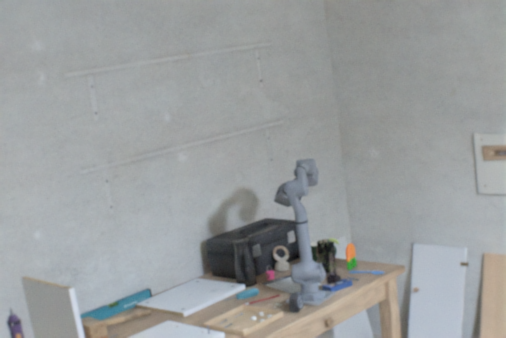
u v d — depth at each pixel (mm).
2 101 3029
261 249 3667
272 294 3397
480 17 3795
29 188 3130
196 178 3751
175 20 3625
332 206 4462
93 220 3352
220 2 3816
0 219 3041
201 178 3773
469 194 4051
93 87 3328
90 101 3320
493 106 3860
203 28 3746
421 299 4275
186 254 3723
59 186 3229
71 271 3280
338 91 4424
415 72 4095
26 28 3087
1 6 3002
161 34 3572
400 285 4443
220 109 3842
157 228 3597
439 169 4132
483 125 3918
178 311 3260
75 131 3274
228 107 3879
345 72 4367
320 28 4340
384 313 3582
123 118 3444
